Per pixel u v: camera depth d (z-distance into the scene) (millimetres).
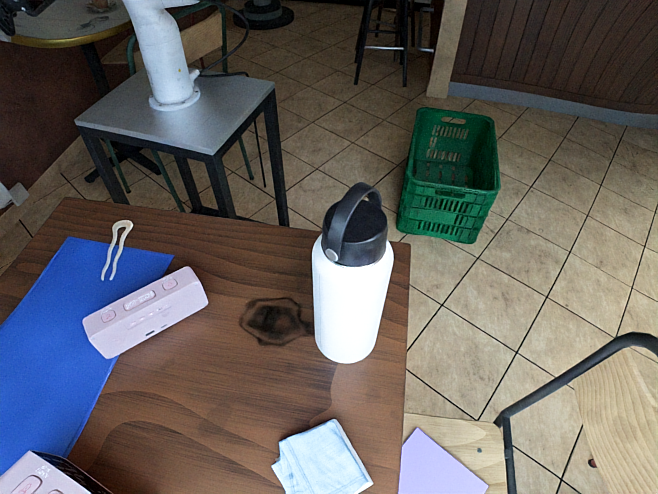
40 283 607
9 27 420
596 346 1354
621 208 1842
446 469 693
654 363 1309
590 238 1704
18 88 1626
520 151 2116
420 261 1601
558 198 1872
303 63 2752
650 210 1843
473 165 1954
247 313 583
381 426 482
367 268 386
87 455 444
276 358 537
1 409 478
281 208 1315
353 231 363
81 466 436
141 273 626
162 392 503
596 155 2127
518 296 1497
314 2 3641
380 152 2085
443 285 1525
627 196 1904
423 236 1693
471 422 759
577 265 1601
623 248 1668
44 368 513
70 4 1505
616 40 2021
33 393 490
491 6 2029
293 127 2225
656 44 2022
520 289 1519
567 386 1258
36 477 372
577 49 2089
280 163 1179
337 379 520
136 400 494
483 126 1802
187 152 838
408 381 1273
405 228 1691
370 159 2044
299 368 529
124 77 2311
